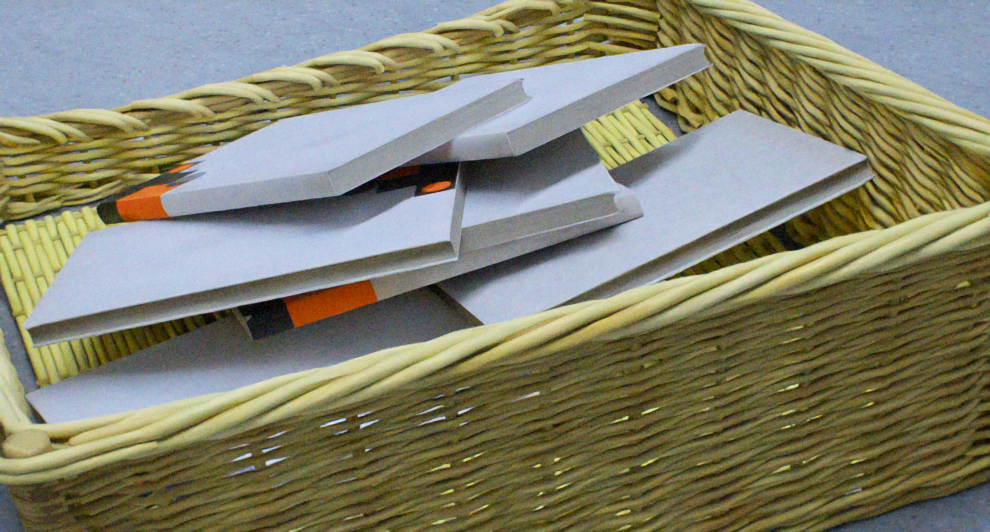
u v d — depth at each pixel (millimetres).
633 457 838
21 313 1089
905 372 862
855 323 831
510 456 811
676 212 1006
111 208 1096
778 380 839
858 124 1002
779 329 815
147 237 1049
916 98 933
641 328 777
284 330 980
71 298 978
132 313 954
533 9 1214
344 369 748
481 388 778
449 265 993
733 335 807
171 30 1378
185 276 968
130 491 750
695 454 853
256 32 1368
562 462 824
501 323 771
